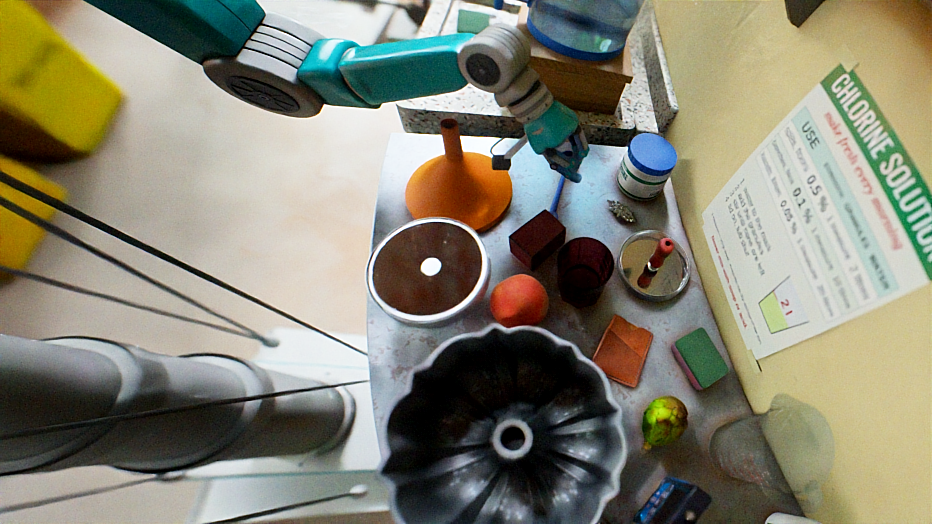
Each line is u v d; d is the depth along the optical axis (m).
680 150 0.612
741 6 0.454
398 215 0.222
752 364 0.528
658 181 0.534
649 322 0.481
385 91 0.156
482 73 0.199
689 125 0.582
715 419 0.489
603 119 0.532
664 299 0.512
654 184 0.534
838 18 0.344
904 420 0.364
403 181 0.233
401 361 0.190
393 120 0.563
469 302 0.229
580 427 0.325
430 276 0.201
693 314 0.552
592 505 0.253
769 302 0.479
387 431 0.129
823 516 0.485
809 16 0.368
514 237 0.318
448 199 0.256
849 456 0.427
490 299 0.270
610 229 0.489
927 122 0.303
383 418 0.129
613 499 0.315
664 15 0.645
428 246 0.206
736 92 0.481
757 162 0.460
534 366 0.310
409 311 0.176
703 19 0.530
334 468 0.217
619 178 0.518
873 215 0.354
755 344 0.515
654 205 0.581
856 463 0.420
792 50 0.397
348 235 0.419
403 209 0.229
